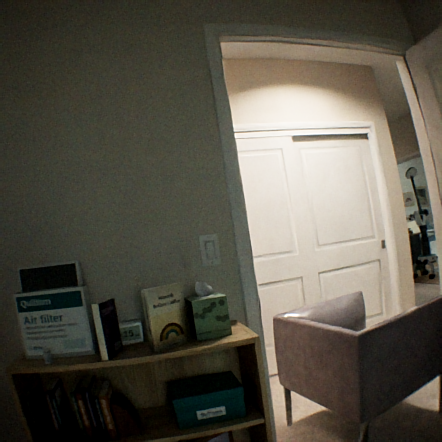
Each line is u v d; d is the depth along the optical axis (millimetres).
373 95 3221
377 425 1657
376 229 3137
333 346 1453
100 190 1241
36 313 974
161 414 1110
